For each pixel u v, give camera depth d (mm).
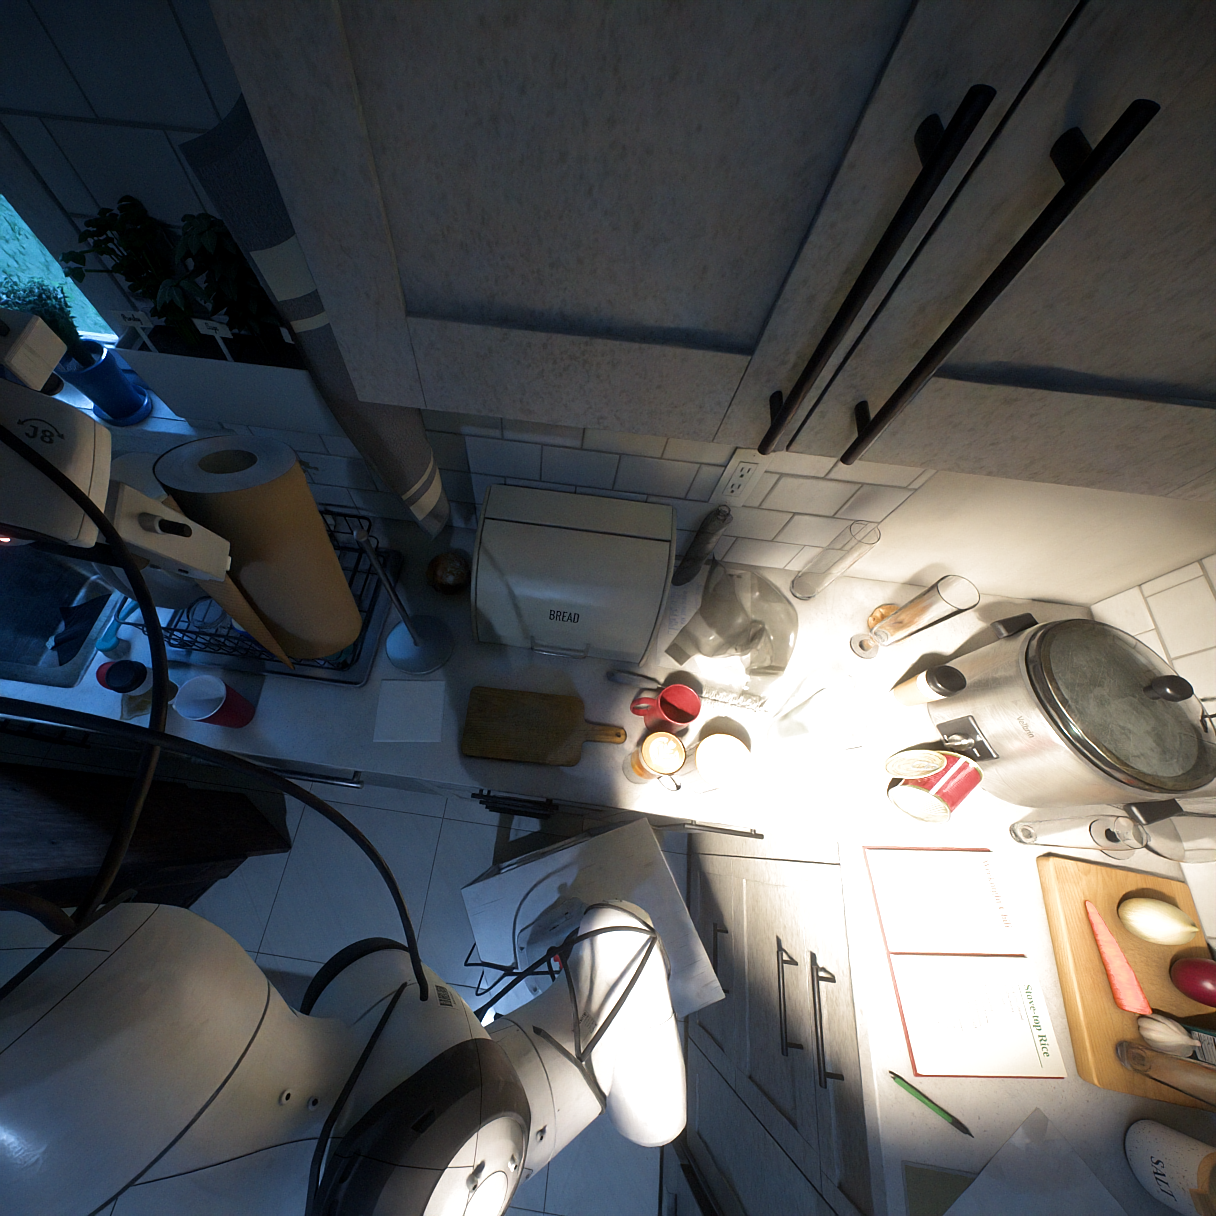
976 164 212
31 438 174
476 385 350
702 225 249
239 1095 176
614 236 259
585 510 728
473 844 1584
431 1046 233
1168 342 269
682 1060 445
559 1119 318
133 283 529
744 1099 968
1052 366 289
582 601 728
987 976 649
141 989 160
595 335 306
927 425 330
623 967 438
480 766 760
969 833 736
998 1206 570
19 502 176
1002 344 281
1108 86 186
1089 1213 570
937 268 247
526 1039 347
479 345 321
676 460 707
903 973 648
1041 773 653
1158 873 720
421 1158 188
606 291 285
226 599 375
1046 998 654
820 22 185
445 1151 191
